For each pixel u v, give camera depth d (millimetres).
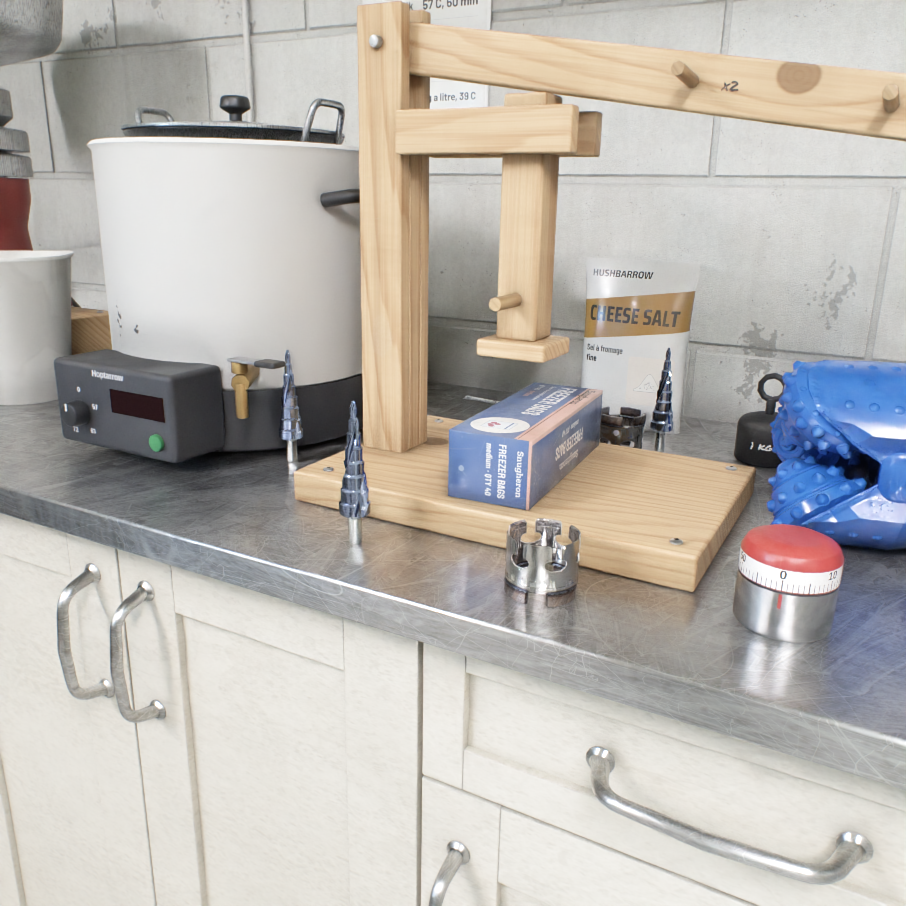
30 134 1533
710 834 495
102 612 808
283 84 1241
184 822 830
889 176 898
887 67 873
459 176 1144
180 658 770
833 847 511
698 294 1025
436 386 1206
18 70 1506
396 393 777
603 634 526
